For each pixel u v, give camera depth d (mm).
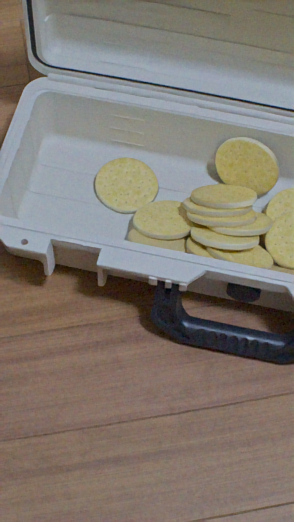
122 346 893
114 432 851
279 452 840
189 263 849
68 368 882
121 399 867
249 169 949
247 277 842
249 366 882
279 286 841
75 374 879
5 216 916
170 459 838
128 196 963
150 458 839
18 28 1092
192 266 848
